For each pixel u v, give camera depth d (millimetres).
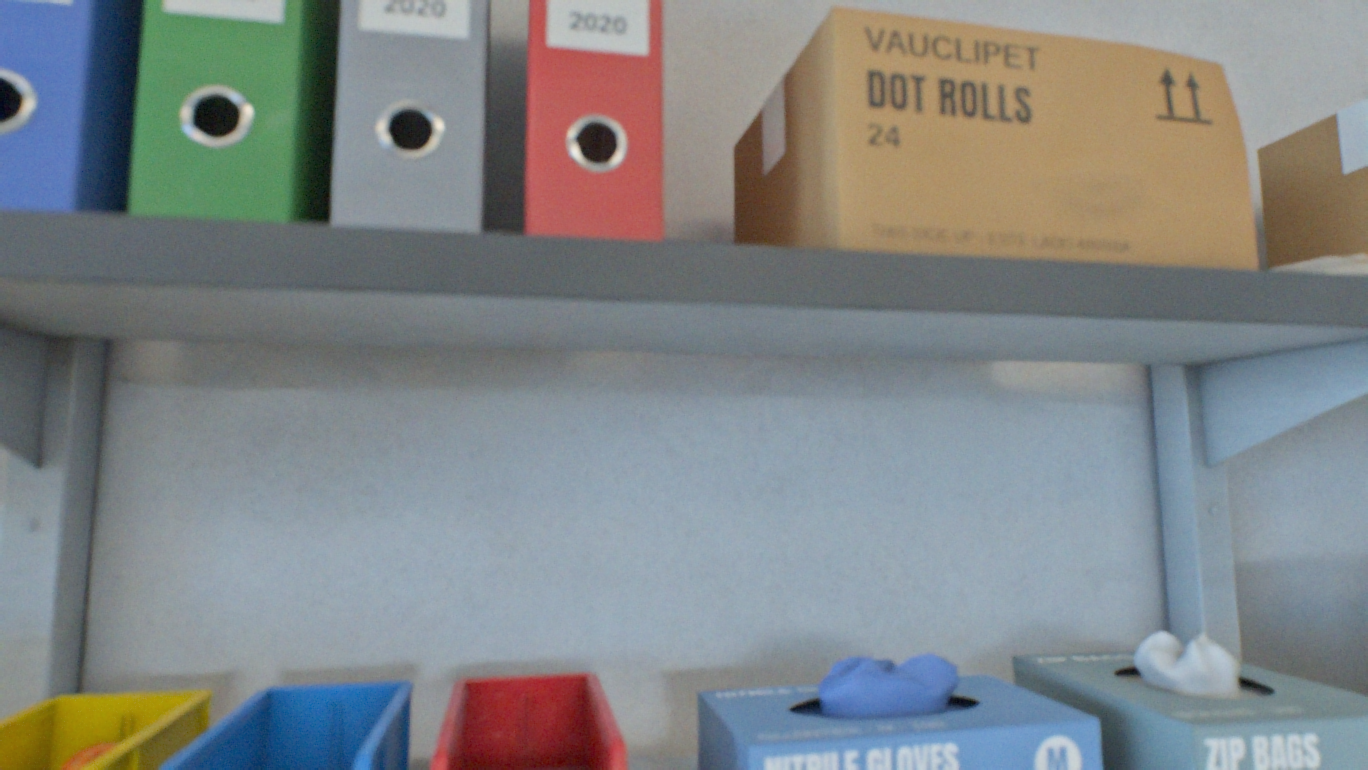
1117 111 528
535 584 694
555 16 463
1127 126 528
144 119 417
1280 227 783
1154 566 801
